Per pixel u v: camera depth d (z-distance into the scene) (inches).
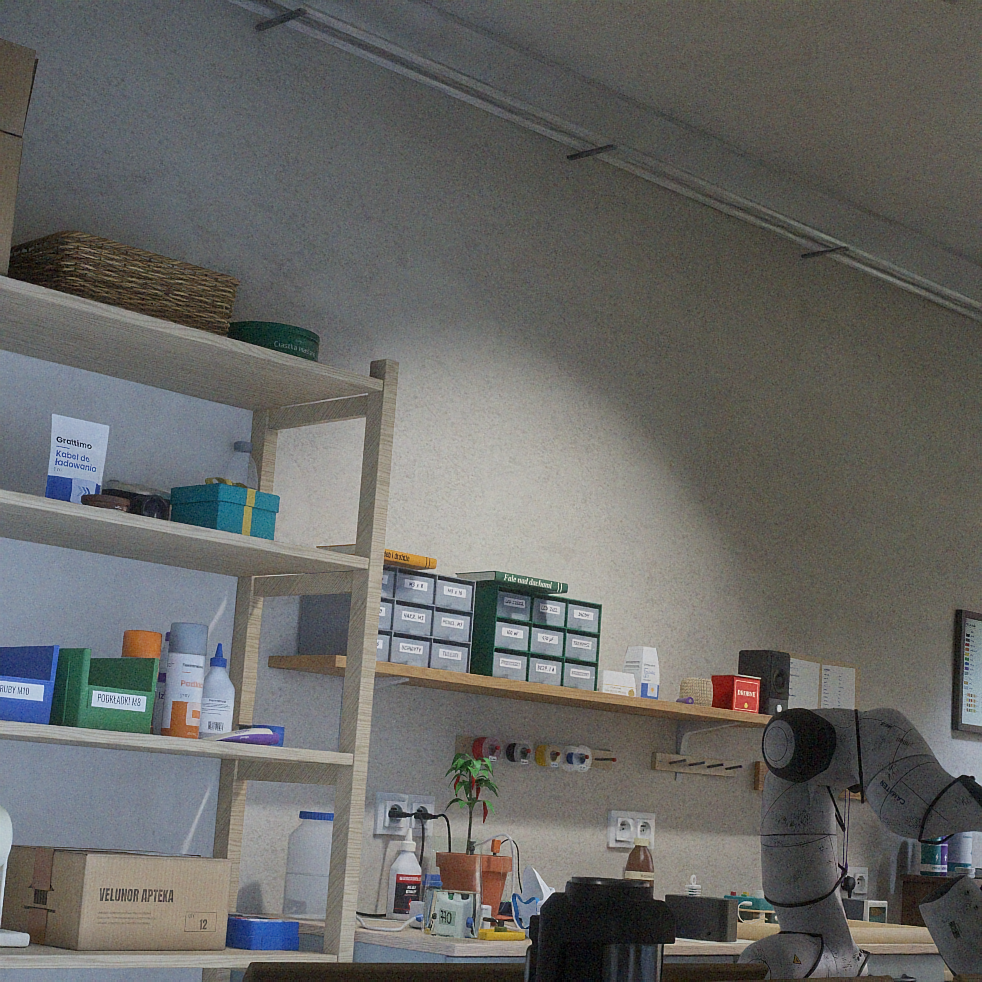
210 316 128.51
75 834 131.33
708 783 180.30
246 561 132.65
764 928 150.22
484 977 46.89
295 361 129.07
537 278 168.43
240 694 140.20
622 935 31.42
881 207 198.60
